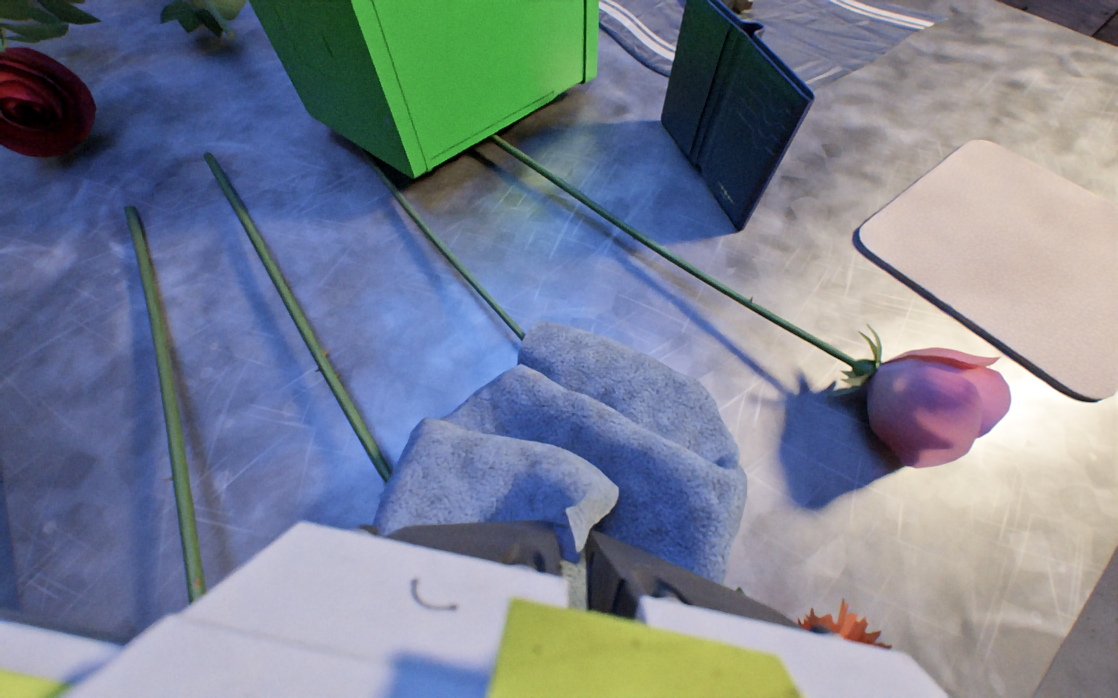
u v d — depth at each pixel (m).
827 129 0.339
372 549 0.060
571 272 0.267
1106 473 0.208
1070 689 0.872
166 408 0.206
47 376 0.230
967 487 0.205
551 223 0.287
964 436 0.171
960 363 0.187
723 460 0.166
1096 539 0.194
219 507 0.198
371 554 0.059
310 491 0.202
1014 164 0.314
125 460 0.208
